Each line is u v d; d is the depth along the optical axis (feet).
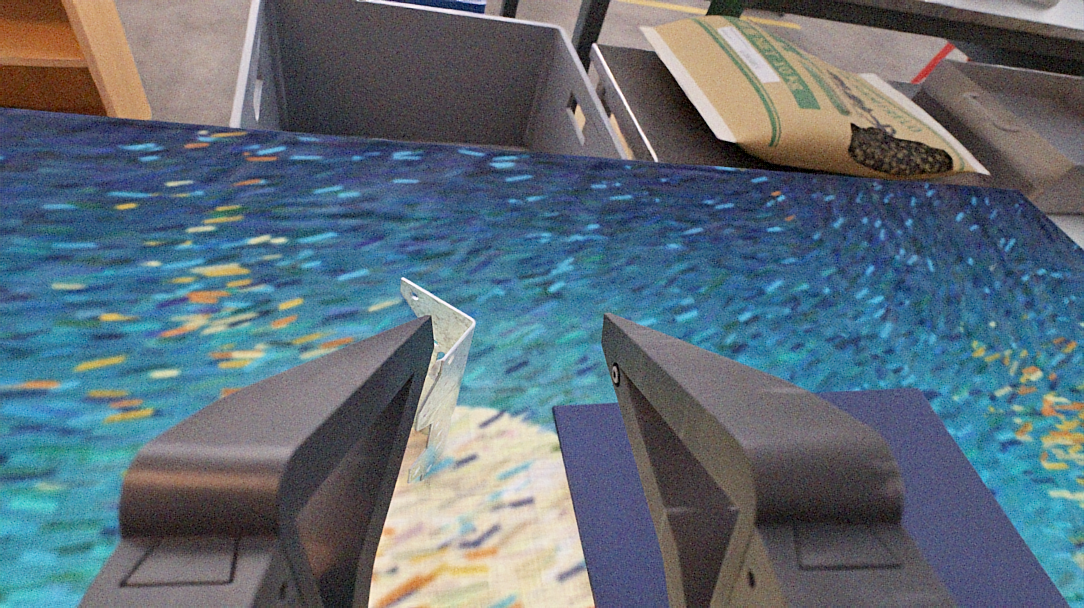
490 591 0.870
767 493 0.231
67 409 0.900
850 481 0.234
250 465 0.230
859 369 1.375
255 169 1.338
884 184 2.012
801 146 2.796
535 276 1.325
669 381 0.324
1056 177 3.215
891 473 0.235
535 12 9.162
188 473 0.228
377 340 0.392
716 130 2.736
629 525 0.975
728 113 2.811
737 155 3.083
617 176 1.665
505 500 0.966
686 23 3.319
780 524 0.235
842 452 0.238
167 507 0.225
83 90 5.119
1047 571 1.129
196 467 0.229
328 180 1.371
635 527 0.975
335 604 0.319
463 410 1.057
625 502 1.000
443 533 0.909
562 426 1.069
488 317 1.213
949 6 4.242
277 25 2.818
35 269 1.043
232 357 1.019
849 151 2.933
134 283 1.070
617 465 1.043
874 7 4.198
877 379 1.367
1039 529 1.191
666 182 1.704
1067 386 1.516
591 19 3.785
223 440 0.242
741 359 1.306
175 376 0.973
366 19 2.885
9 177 1.161
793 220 1.730
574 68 2.936
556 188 1.560
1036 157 3.305
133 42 6.221
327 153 1.433
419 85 3.227
